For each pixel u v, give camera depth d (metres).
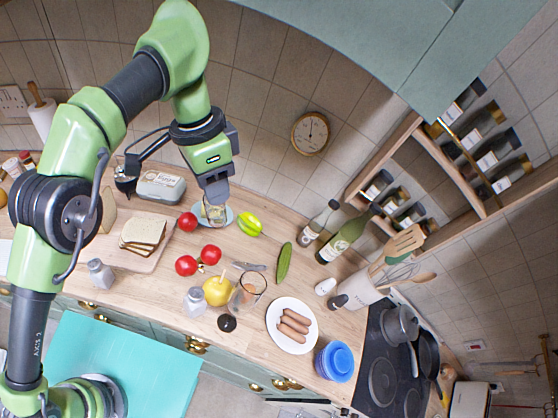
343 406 0.608
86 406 0.339
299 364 0.552
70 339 0.484
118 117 0.065
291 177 0.366
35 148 0.336
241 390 1.470
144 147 0.364
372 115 0.145
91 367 0.497
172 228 0.471
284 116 0.213
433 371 0.623
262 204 0.498
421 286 0.464
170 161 0.409
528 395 0.423
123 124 0.072
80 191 0.090
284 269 0.503
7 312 1.205
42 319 0.154
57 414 0.250
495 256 0.211
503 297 0.267
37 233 0.096
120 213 0.447
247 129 0.267
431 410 0.661
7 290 0.648
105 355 0.500
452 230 0.230
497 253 0.203
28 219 0.087
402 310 0.504
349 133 0.195
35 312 0.142
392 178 0.226
